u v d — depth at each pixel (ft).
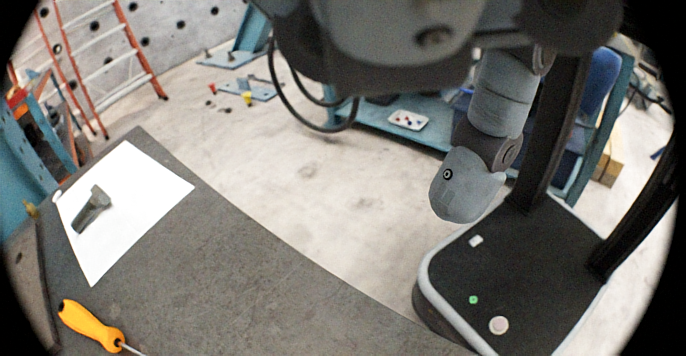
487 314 1.928
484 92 0.235
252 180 4.712
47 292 0.677
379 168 4.533
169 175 1.087
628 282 2.250
